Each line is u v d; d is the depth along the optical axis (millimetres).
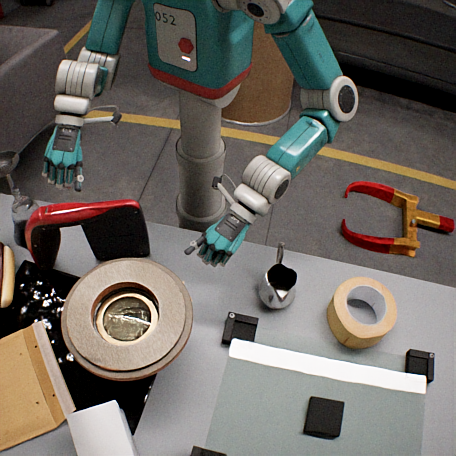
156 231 862
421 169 2227
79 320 620
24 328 744
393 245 1903
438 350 703
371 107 2544
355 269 805
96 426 573
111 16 690
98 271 667
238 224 650
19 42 1806
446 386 662
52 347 724
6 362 693
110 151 2303
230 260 821
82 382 689
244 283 793
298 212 2043
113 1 675
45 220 688
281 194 655
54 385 667
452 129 2459
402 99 2620
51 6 3606
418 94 2672
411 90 2695
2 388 666
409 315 746
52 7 3587
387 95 2637
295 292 753
